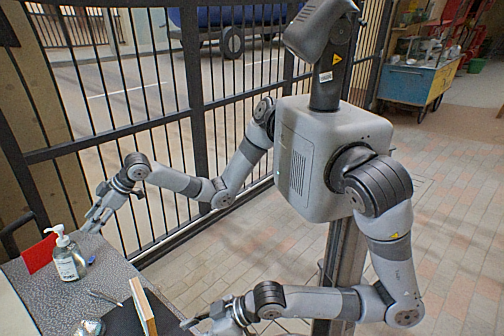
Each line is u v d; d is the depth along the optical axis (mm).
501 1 8899
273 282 706
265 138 961
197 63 2087
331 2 588
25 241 1769
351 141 645
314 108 736
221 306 705
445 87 5111
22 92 1539
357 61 4129
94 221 905
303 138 714
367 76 4570
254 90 2607
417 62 4680
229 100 2424
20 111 1556
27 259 1022
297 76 3030
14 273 1056
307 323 1957
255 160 1008
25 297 975
